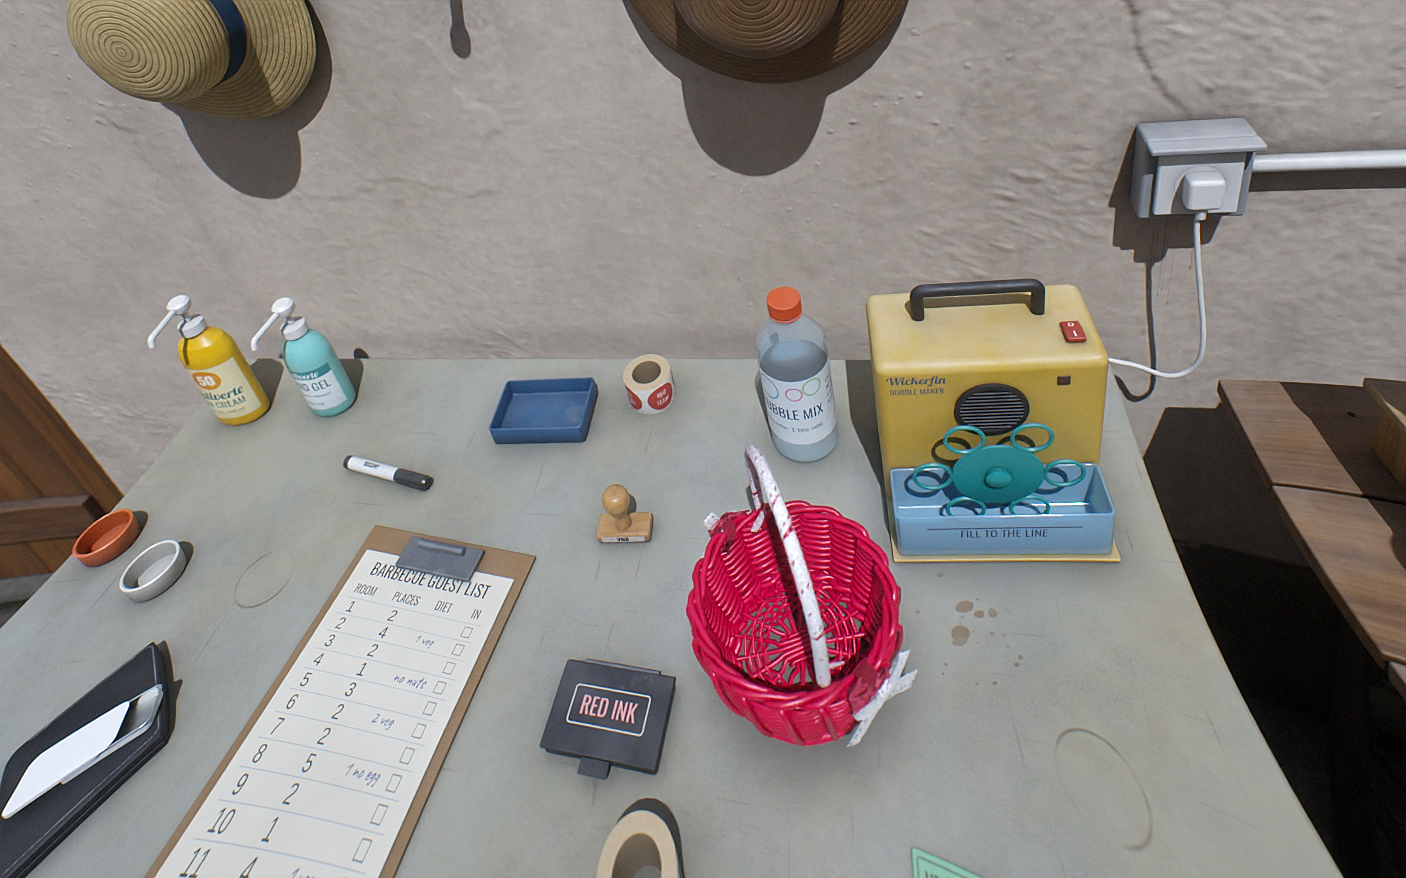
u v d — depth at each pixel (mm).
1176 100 938
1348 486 909
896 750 763
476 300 1283
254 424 1242
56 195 1315
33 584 1989
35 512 1779
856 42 930
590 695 827
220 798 842
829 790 748
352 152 1172
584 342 1291
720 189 1102
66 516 1777
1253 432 968
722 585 849
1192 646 802
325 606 969
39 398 1601
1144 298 1080
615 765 785
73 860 856
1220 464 1203
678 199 1122
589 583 943
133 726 902
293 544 1052
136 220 1315
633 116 1066
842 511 967
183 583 1036
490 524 1029
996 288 866
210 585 1026
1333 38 876
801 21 815
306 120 1156
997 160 1012
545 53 1040
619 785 776
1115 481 942
